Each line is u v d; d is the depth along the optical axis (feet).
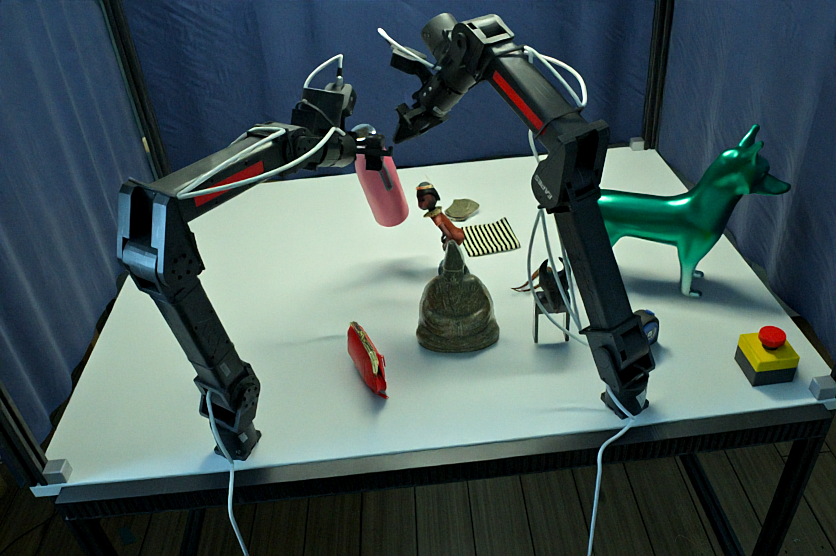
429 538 5.831
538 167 3.134
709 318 3.992
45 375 3.654
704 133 4.987
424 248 4.813
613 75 5.582
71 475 3.356
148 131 5.381
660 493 6.023
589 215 3.180
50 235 3.844
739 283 4.240
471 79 3.511
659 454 3.392
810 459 3.737
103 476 3.339
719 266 4.399
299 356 3.975
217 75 5.304
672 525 5.753
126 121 5.129
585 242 3.169
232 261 4.850
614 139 5.936
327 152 3.343
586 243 3.170
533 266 4.544
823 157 3.543
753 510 5.807
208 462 3.373
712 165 3.768
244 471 3.326
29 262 3.637
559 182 3.051
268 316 4.304
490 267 4.569
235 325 4.252
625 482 6.151
